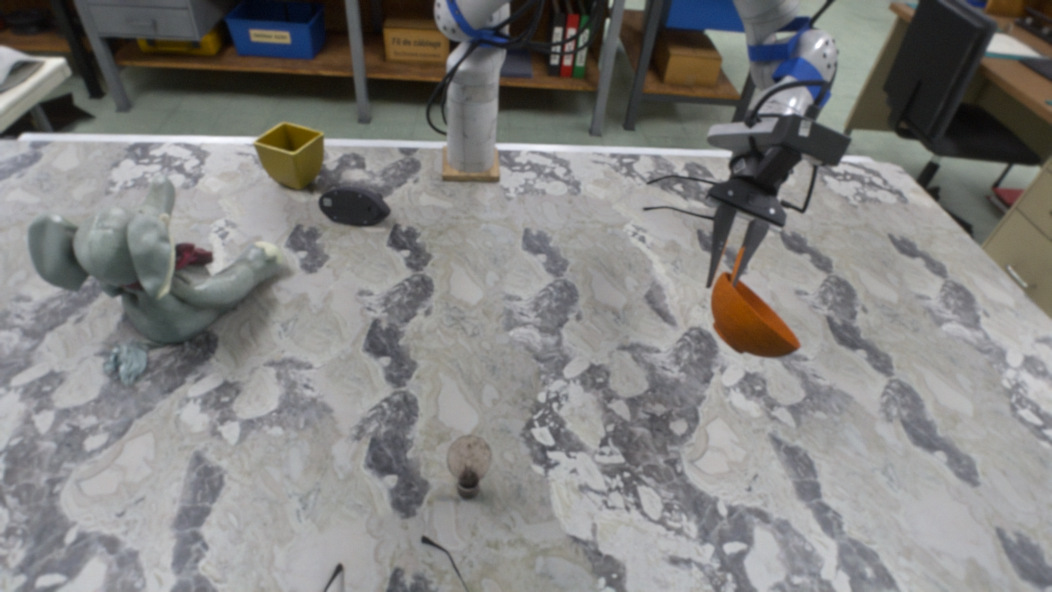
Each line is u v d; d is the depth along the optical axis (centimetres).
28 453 64.2
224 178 105.1
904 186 123.9
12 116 127.1
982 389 83.3
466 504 64.6
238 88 294.0
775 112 71.0
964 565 63.8
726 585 60.4
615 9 246.5
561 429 72.7
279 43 267.6
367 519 62.4
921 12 213.7
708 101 286.7
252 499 62.9
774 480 69.9
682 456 71.3
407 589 57.6
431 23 273.9
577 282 92.7
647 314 88.8
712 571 61.4
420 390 75.2
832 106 339.4
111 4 234.3
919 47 215.0
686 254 100.2
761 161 69.1
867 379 82.9
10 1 293.7
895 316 93.2
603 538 63.1
